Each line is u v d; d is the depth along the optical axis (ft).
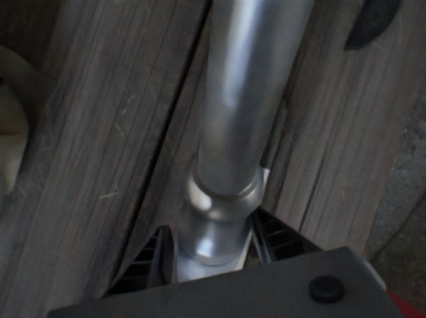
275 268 0.254
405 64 0.876
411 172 3.603
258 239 0.439
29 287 0.902
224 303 0.232
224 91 0.235
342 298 0.215
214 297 0.239
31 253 0.906
